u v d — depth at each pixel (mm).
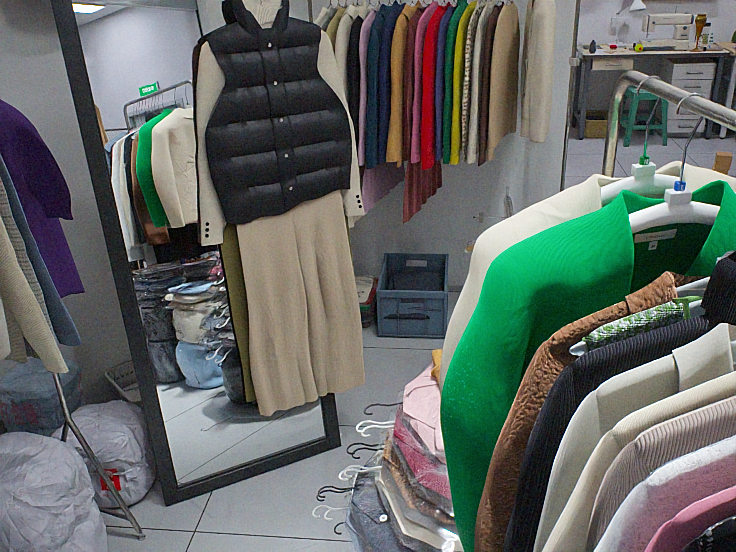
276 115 2288
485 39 2869
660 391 721
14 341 1825
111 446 2410
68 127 2721
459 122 3039
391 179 3501
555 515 778
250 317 2434
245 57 2207
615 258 912
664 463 659
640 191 1034
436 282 3645
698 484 616
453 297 3858
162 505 2536
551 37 2797
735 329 713
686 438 647
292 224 2419
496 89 2953
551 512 778
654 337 743
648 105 6821
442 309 3414
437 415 1732
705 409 643
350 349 2631
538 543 804
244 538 2384
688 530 589
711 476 613
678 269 1021
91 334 3050
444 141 3052
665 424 646
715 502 580
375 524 1836
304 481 2618
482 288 969
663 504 622
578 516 726
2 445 2033
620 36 6580
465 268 3929
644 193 1039
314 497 2543
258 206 2337
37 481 1925
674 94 897
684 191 919
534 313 940
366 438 2824
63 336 1811
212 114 2218
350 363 2646
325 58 2330
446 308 3398
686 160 5834
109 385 3185
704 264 929
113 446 2411
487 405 988
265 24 2220
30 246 1719
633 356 750
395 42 2909
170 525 2449
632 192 1033
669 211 927
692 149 6098
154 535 2411
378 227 3882
